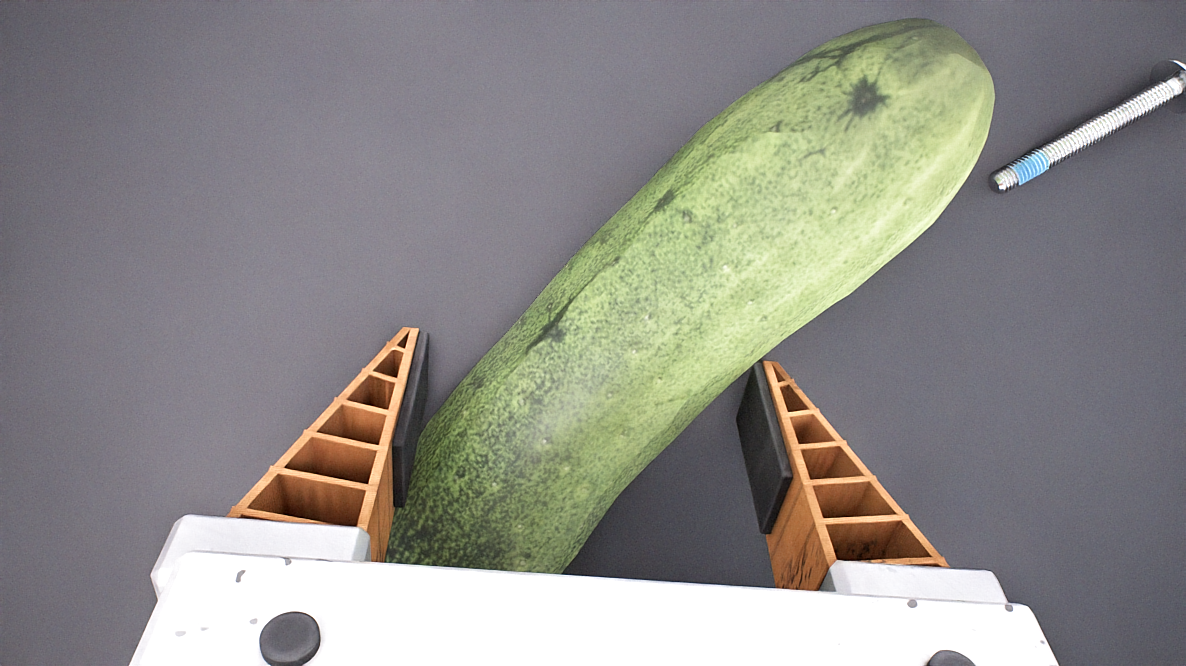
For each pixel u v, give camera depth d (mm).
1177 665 210
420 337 166
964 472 205
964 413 205
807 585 138
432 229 193
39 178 185
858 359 202
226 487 190
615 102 197
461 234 194
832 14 201
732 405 200
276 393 190
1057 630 207
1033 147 206
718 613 99
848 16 202
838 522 138
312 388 191
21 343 185
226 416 189
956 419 205
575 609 97
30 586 186
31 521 186
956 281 204
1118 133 208
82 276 186
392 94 192
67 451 186
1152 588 209
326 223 191
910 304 203
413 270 193
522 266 195
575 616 96
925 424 204
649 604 98
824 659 96
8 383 185
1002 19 205
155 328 188
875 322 203
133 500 188
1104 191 208
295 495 133
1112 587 209
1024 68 206
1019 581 206
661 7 198
